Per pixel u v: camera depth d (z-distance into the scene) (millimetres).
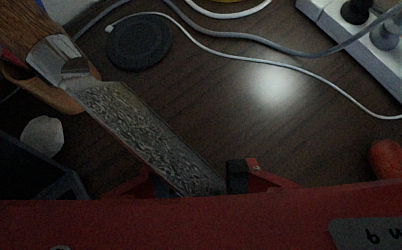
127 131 102
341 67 304
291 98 297
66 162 295
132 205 72
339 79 300
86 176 288
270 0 337
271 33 326
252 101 299
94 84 109
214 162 282
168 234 60
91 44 344
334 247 52
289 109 293
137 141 102
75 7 361
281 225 61
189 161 125
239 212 67
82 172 290
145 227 63
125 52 324
